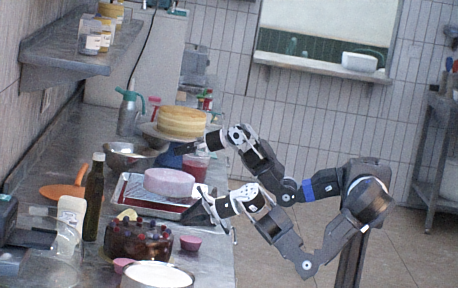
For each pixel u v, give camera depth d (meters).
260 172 2.842
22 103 3.163
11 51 2.819
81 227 2.595
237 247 5.980
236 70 7.485
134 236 2.600
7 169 3.076
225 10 7.396
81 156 3.662
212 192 3.424
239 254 5.854
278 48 12.212
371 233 6.796
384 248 6.493
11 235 2.066
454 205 7.036
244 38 7.439
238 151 2.852
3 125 2.880
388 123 7.585
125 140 4.051
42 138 3.612
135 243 2.576
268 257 5.892
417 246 6.673
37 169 3.378
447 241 6.928
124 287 2.364
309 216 6.956
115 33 3.808
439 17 7.436
